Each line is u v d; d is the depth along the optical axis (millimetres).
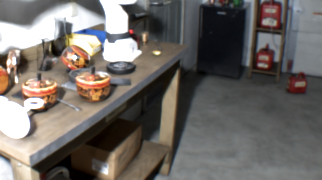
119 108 1286
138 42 1882
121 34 1587
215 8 3441
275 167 1823
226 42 3414
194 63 4067
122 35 1588
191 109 2867
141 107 2862
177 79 1821
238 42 3319
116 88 1273
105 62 1598
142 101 2848
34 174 920
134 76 1389
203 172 1938
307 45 3225
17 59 1385
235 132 2367
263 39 3647
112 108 1164
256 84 3243
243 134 2316
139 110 2836
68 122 1021
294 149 1966
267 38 3610
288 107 2614
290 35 3358
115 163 1606
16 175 957
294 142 2052
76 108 1111
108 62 1595
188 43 3759
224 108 2803
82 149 1703
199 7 3571
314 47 3166
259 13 3573
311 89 2893
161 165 1975
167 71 1670
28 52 1652
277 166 1828
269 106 2702
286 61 3473
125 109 1330
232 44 3370
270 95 2926
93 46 1820
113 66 1489
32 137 936
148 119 2765
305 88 2820
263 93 2997
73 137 991
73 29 1961
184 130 2514
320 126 2173
